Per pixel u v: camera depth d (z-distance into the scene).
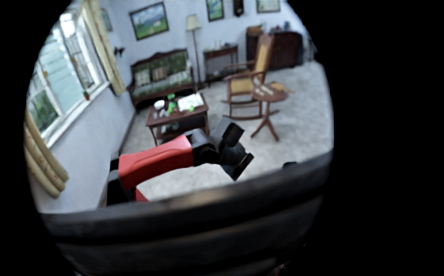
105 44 2.079
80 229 0.192
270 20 3.091
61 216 0.198
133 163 0.318
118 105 2.654
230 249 0.205
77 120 1.543
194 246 0.187
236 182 0.174
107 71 2.250
